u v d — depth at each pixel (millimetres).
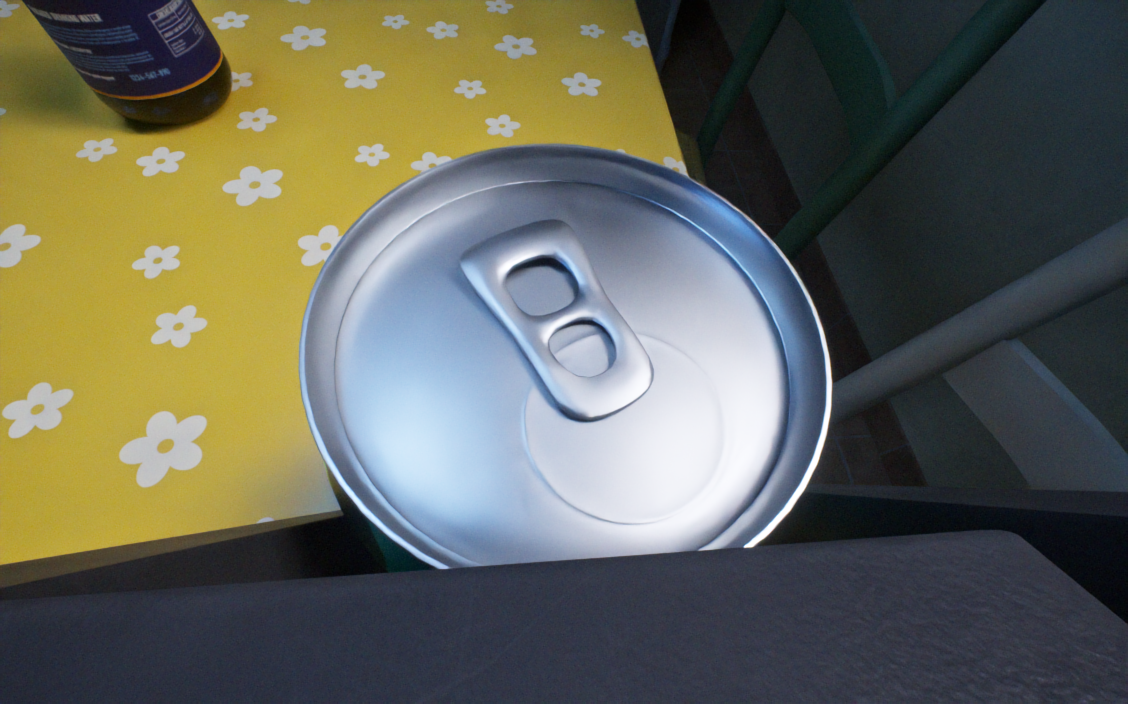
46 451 146
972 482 788
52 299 172
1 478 141
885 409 957
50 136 212
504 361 50
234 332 171
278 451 152
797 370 52
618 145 240
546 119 246
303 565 56
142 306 174
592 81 266
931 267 853
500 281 53
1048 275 249
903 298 915
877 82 413
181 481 145
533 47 278
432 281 55
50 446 147
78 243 185
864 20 993
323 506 145
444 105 245
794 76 1237
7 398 153
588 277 55
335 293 50
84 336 166
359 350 50
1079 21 625
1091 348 622
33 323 167
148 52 190
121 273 180
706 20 1736
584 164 64
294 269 187
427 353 50
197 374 162
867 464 968
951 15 801
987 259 753
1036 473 278
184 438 151
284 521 65
